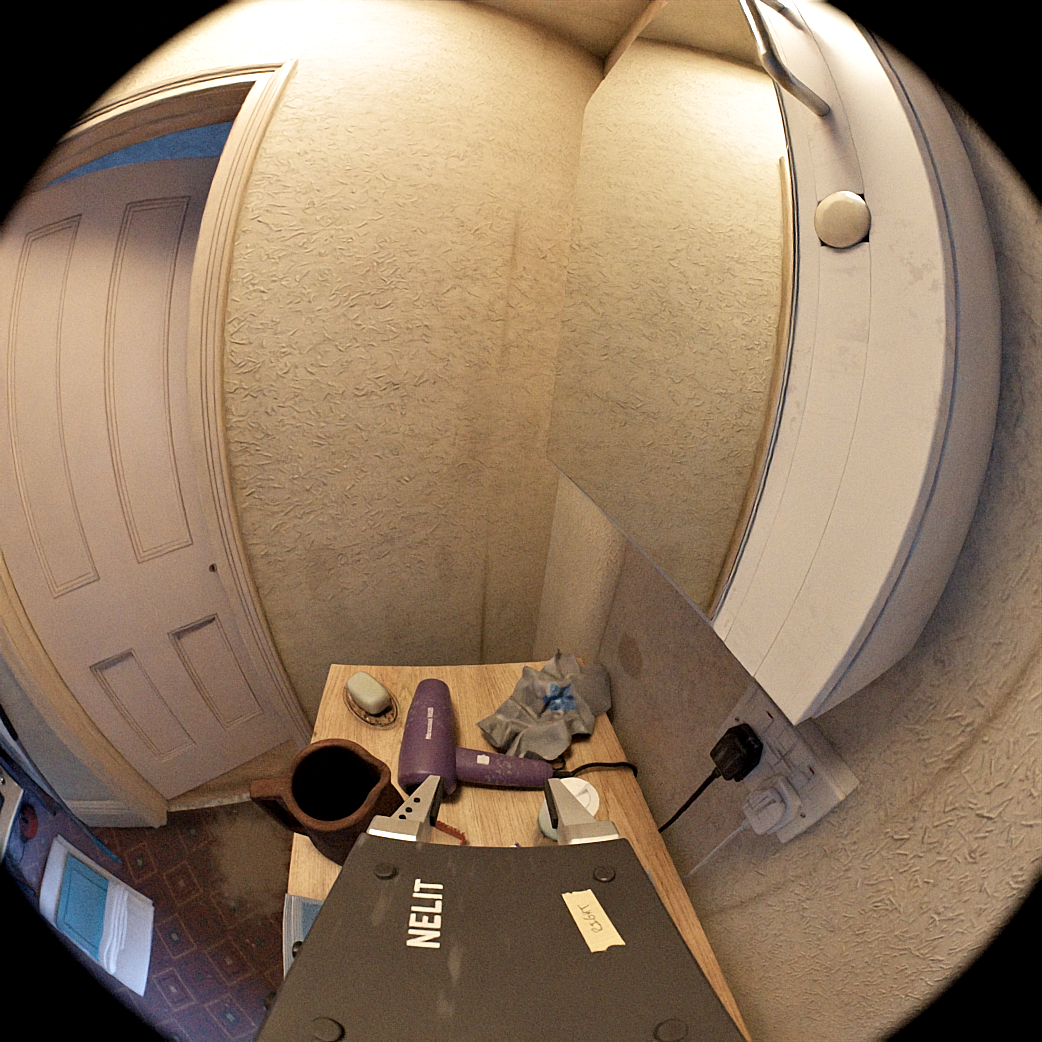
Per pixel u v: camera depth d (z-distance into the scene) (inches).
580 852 3.08
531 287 26.77
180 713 27.53
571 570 34.37
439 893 2.30
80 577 15.55
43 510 10.61
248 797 32.16
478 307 25.28
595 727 21.71
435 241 20.58
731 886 9.52
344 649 31.46
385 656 34.75
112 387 14.65
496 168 19.07
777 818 7.13
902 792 4.36
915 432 2.38
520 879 2.62
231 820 27.70
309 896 8.82
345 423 23.72
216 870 19.76
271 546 23.75
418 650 37.04
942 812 2.65
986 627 3.22
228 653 33.37
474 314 25.40
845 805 6.22
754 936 6.64
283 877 23.82
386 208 17.18
